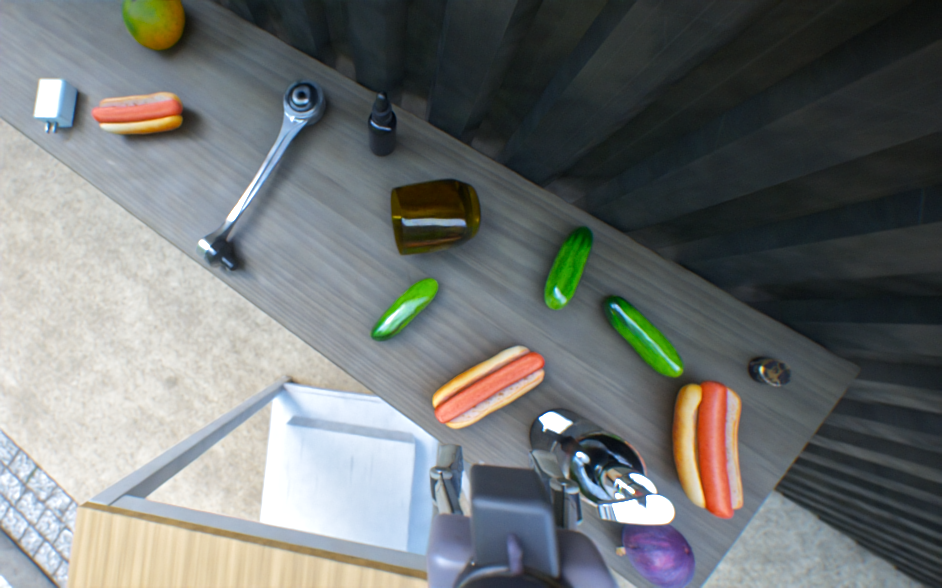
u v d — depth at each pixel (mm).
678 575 328
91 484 1507
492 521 107
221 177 487
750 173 256
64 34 546
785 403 369
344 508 1100
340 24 419
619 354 396
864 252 256
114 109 479
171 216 494
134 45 525
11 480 1562
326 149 467
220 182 487
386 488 1086
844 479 685
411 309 406
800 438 365
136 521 450
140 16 458
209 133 495
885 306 300
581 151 343
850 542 1104
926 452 459
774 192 278
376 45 383
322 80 475
